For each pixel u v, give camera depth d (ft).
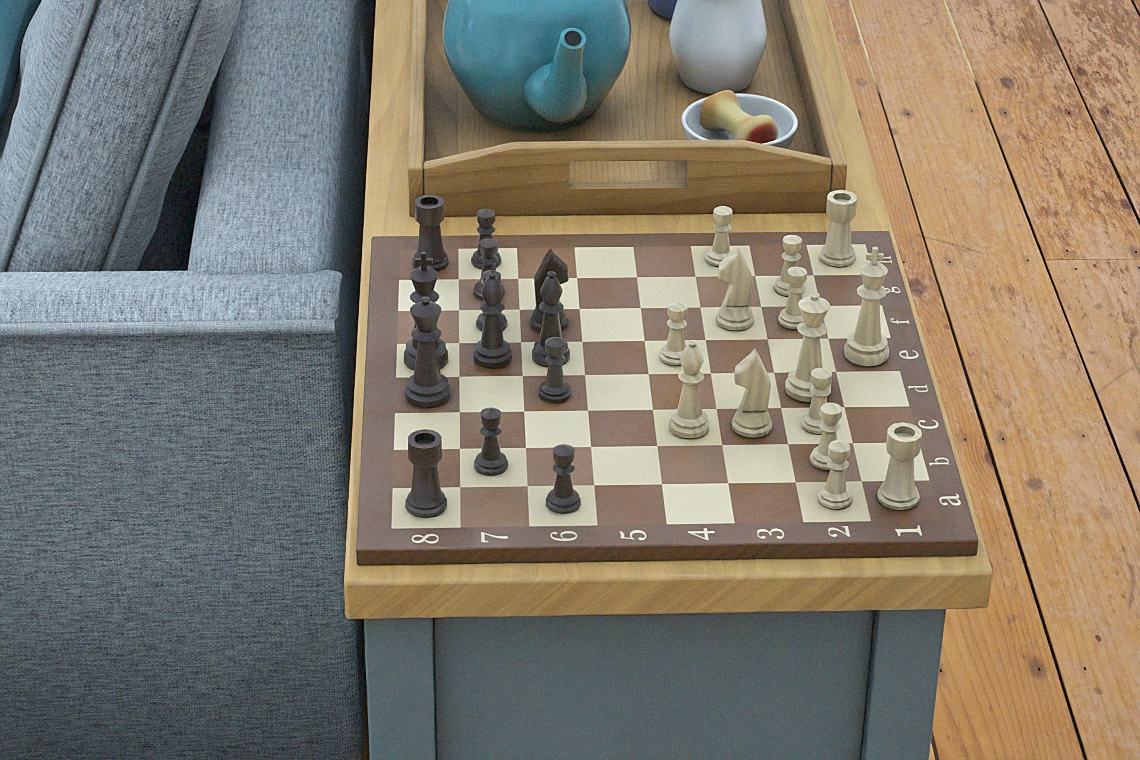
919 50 12.414
